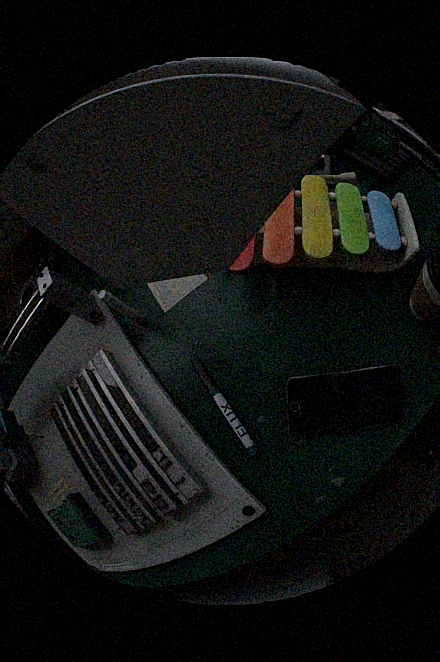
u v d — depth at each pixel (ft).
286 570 2.496
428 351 0.880
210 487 0.905
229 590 2.171
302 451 0.912
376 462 0.820
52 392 1.212
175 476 0.898
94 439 1.000
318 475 0.867
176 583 0.787
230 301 1.155
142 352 1.189
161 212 0.231
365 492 2.689
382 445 0.834
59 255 1.469
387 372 0.888
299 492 0.864
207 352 1.114
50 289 0.929
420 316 0.871
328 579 1.701
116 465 0.966
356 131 1.076
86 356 1.210
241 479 0.932
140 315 1.197
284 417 0.967
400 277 0.996
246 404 1.016
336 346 0.994
